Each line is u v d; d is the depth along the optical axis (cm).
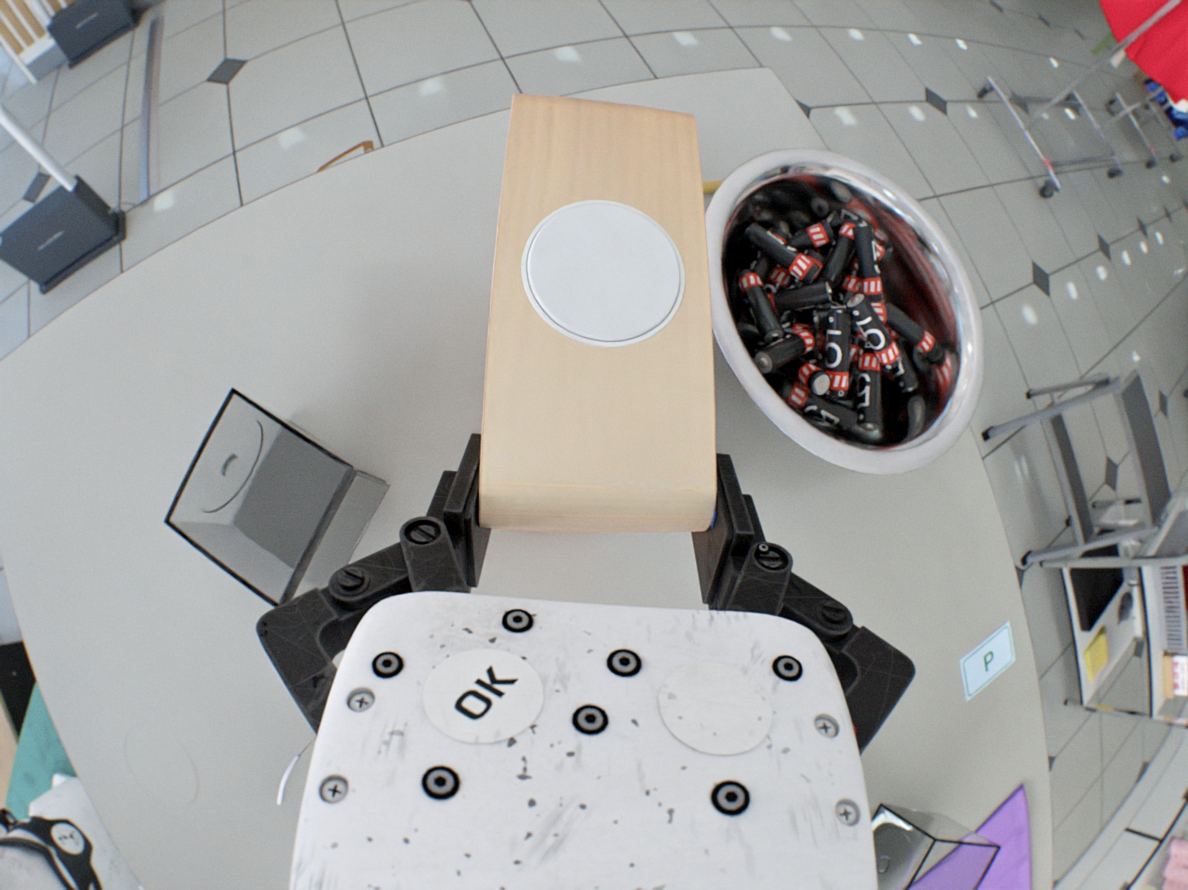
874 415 30.0
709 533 16.0
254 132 119.6
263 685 27.8
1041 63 197.2
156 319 30.0
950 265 31.5
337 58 126.9
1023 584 134.0
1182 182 228.9
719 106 39.2
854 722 10.3
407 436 31.7
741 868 6.3
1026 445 141.6
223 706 27.1
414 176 34.3
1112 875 102.0
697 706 8.8
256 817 26.0
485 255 34.1
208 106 118.7
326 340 31.8
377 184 33.8
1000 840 32.8
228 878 24.5
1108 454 150.4
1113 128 205.7
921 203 149.3
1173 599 89.3
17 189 103.5
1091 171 183.7
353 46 128.3
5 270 100.1
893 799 32.5
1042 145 175.3
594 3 143.2
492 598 11.0
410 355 32.4
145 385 29.2
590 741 8.1
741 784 7.5
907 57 165.5
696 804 7.2
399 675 9.0
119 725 25.1
